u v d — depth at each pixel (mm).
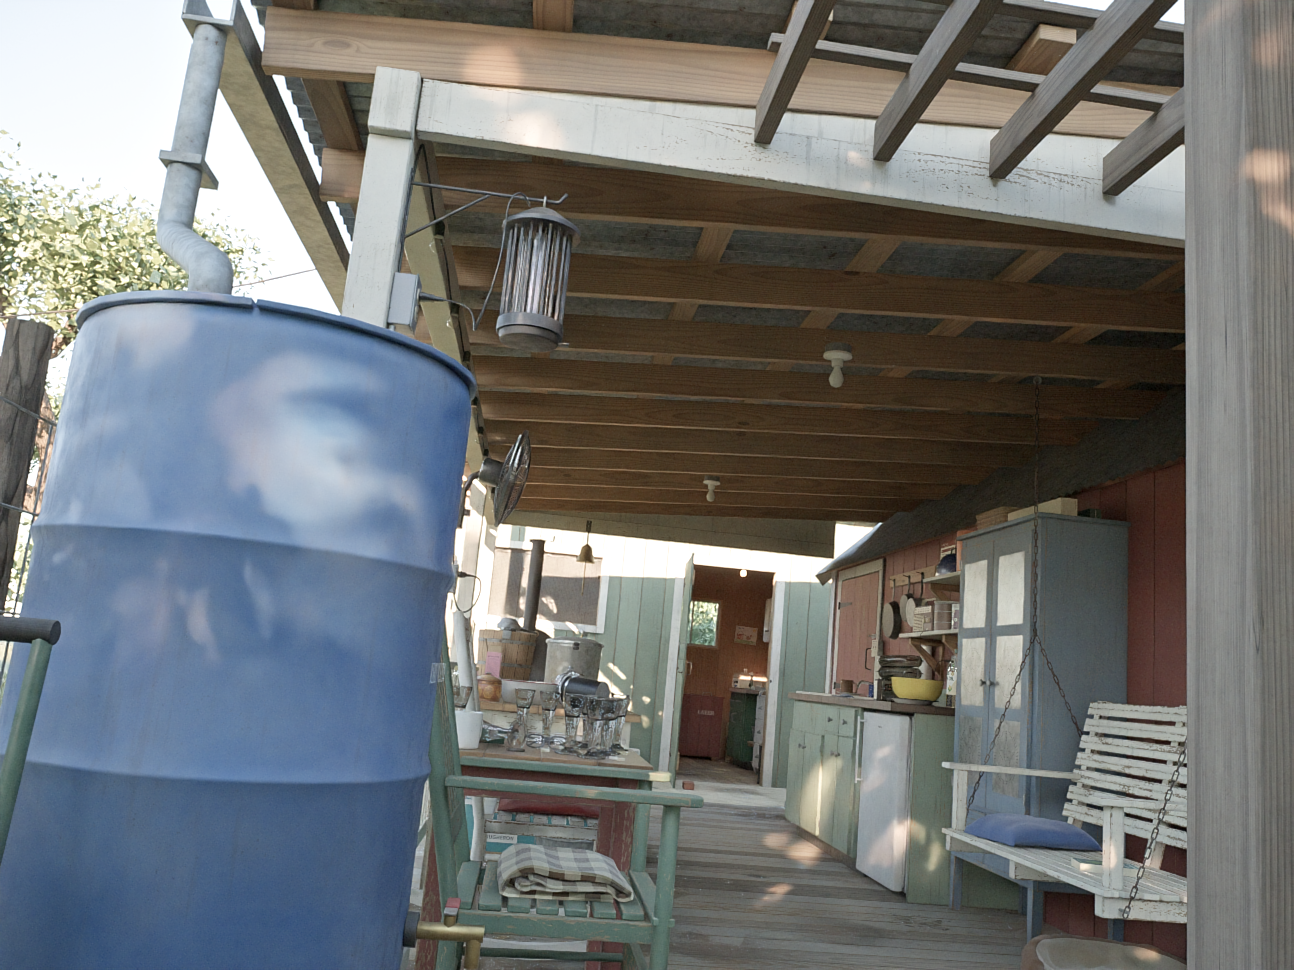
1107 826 2853
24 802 1209
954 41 1861
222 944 1182
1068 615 4199
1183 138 2100
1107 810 2861
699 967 3376
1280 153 861
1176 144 2124
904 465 6757
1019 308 3648
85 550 1253
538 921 2105
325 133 2735
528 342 2179
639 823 2627
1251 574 798
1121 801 2833
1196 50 949
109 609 1226
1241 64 880
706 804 7927
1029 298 3659
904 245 3470
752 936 3862
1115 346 4351
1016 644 4310
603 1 2242
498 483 4105
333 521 1302
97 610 1229
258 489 1263
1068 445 5607
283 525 1269
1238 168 869
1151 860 3365
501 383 4639
